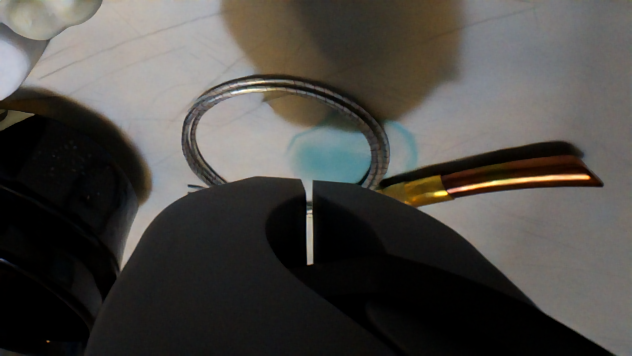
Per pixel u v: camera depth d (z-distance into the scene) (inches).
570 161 7.18
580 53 6.55
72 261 8.08
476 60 6.97
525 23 6.46
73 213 8.40
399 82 7.55
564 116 7.18
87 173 9.05
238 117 8.95
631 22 6.19
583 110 7.05
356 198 4.59
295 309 2.70
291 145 9.03
